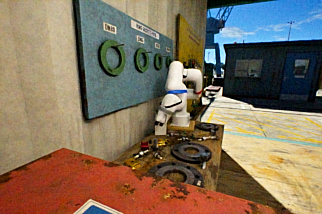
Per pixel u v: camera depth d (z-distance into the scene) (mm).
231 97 7001
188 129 1051
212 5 2459
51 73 430
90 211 205
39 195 230
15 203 214
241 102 5804
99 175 279
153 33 894
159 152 744
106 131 698
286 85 6283
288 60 6095
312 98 6029
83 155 346
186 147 787
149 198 229
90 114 541
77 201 221
